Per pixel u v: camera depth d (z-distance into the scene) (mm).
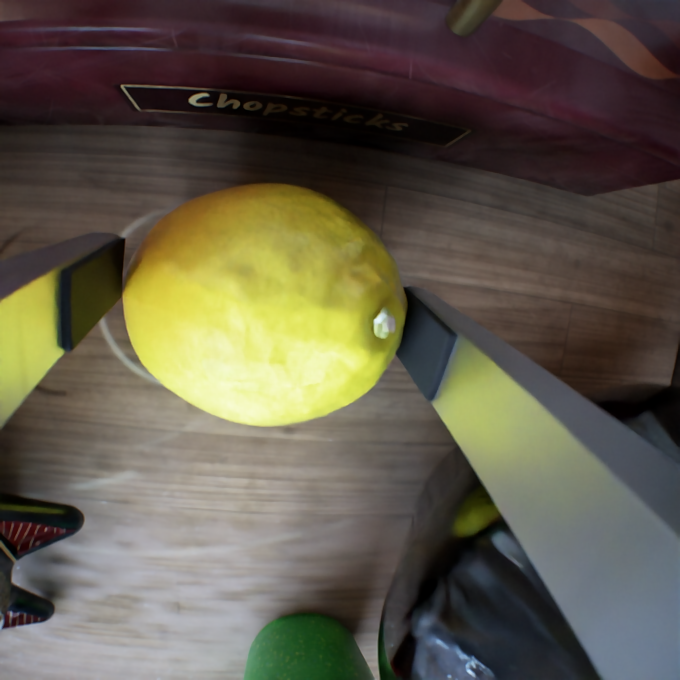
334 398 87
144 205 131
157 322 85
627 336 173
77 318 69
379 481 163
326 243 78
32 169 121
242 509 156
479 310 157
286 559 163
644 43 82
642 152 99
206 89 95
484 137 112
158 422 144
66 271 63
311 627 157
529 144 111
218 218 82
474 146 121
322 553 165
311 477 158
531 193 153
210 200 88
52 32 63
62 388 136
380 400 157
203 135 130
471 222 151
